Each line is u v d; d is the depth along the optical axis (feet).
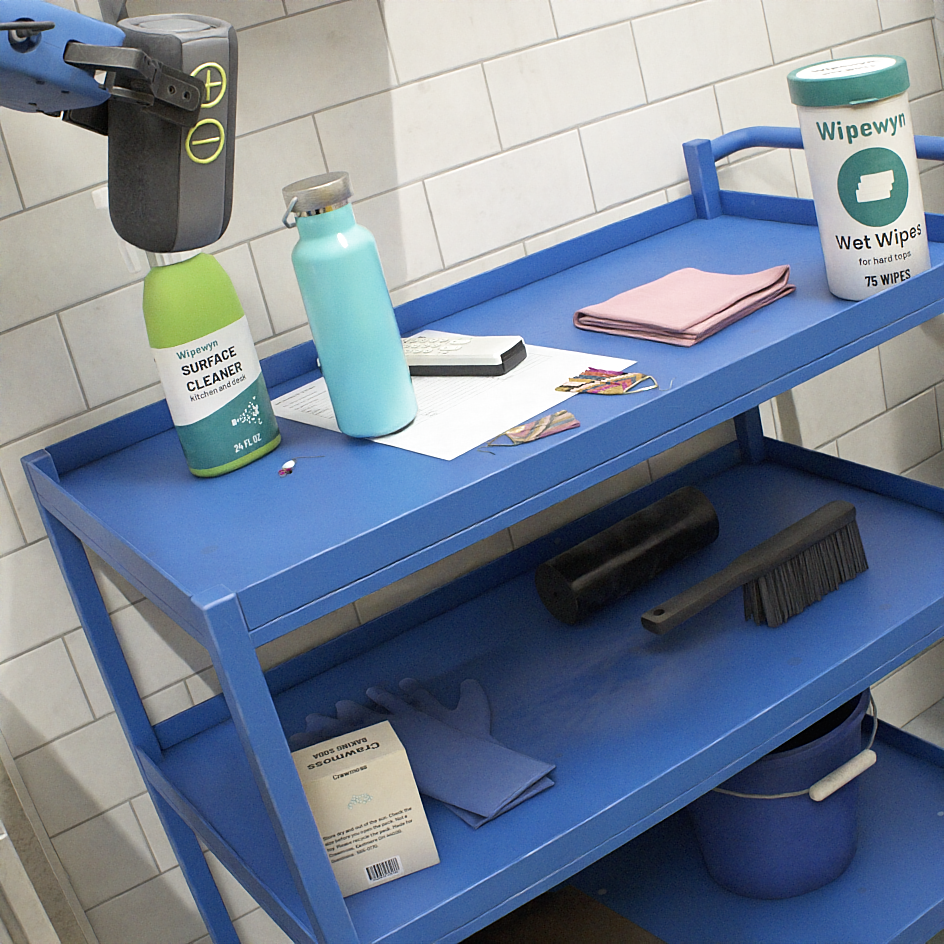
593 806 3.900
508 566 5.255
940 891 4.842
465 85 4.853
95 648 4.407
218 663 3.063
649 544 4.912
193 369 3.856
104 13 4.136
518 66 4.946
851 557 4.671
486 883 3.558
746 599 4.572
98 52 2.611
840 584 4.692
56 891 4.680
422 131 4.805
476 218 4.985
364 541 3.169
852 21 5.729
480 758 4.154
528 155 5.043
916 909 4.791
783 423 5.959
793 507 5.285
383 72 4.683
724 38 5.394
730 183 5.550
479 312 4.869
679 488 5.612
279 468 3.930
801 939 4.808
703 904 5.112
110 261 4.335
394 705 4.546
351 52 4.607
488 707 4.473
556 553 5.359
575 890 5.352
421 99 4.777
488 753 4.171
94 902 4.736
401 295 4.894
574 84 5.081
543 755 4.186
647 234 5.280
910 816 5.272
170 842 4.738
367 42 4.629
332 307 3.791
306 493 3.719
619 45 5.148
